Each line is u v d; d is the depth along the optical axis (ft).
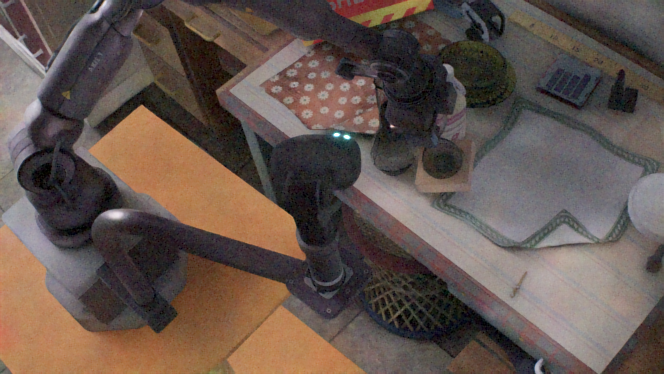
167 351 3.771
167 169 4.421
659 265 3.665
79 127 3.125
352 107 4.554
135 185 4.384
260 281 3.938
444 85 3.142
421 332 6.420
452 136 4.211
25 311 3.990
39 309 3.988
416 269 5.442
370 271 2.254
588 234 3.871
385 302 6.739
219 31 5.715
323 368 6.411
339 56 4.801
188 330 3.825
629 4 4.449
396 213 4.111
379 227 4.153
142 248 3.588
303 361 6.467
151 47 7.391
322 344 6.536
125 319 3.762
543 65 4.579
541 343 3.608
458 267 3.894
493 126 4.362
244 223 4.150
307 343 6.557
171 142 4.532
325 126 4.489
